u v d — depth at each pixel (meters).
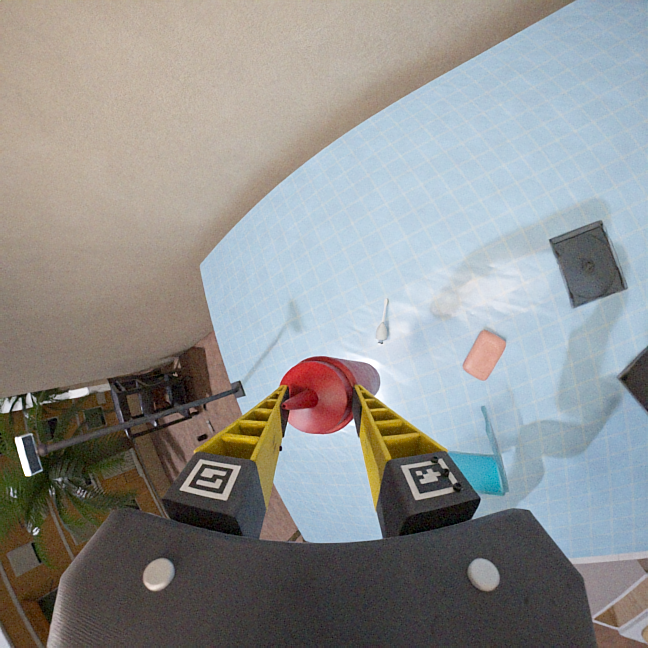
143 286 0.954
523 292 0.329
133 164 0.389
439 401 0.436
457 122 0.342
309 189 0.571
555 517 0.263
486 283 0.371
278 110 0.428
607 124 0.173
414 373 0.465
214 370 2.358
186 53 0.221
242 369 0.769
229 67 0.279
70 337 0.976
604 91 0.158
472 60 0.281
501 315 0.358
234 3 0.171
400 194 0.445
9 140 0.168
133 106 0.265
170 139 0.383
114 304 0.950
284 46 0.269
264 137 0.503
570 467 0.261
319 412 0.132
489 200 0.343
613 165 0.186
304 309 0.607
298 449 0.663
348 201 0.515
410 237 0.447
